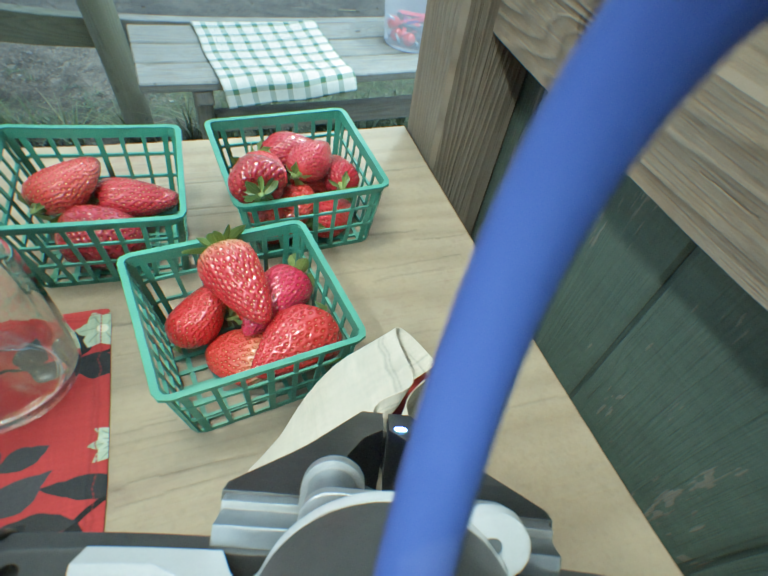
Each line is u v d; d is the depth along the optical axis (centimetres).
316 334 28.8
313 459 16.8
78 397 31.0
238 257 29.6
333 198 36.0
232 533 13.2
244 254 29.9
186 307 31.3
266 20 176.6
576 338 45.3
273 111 164.4
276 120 41.0
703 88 24.9
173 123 198.4
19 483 27.9
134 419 30.5
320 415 25.9
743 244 24.3
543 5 34.4
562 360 47.9
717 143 24.7
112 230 34.3
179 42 148.5
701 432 34.8
